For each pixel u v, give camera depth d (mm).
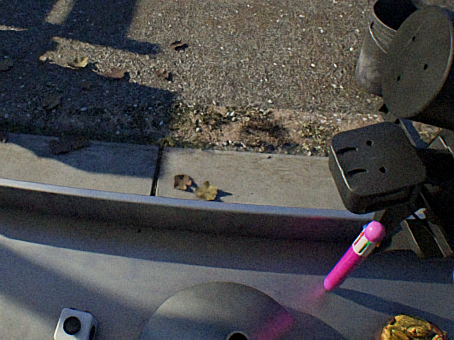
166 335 340
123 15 2294
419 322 352
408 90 195
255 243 443
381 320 367
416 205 261
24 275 437
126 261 442
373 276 399
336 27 2059
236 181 1465
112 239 463
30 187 454
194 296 374
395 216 303
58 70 2001
